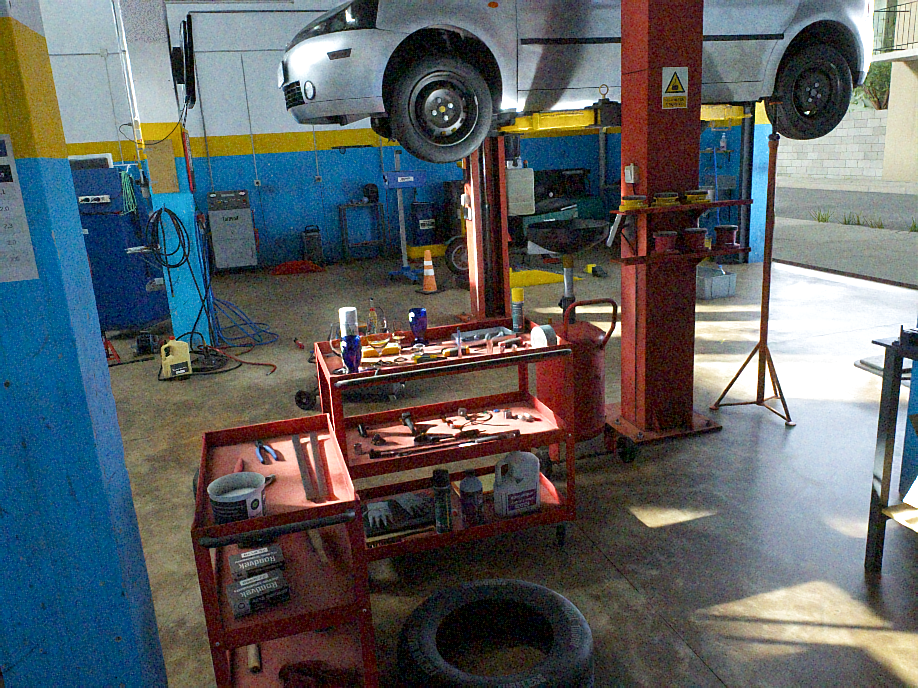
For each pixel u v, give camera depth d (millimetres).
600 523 3077
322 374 2970
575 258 9819
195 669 2339
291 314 7412
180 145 5796
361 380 2433
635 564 2770
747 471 3466
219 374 5505
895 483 3270
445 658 2323
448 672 2014
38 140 1523
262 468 2147
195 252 6015
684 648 2306
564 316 3519
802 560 2734
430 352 2883
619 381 4832
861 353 5120
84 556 1719
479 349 2856
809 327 5848
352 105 3906
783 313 6328
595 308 6912
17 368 1585
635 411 3995
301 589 2036
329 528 2356
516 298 3056
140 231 6504
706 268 7436
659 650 2303
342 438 2534
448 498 2803
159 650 2098
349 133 10582
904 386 4444
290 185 10513
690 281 3808
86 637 1766
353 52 3803
